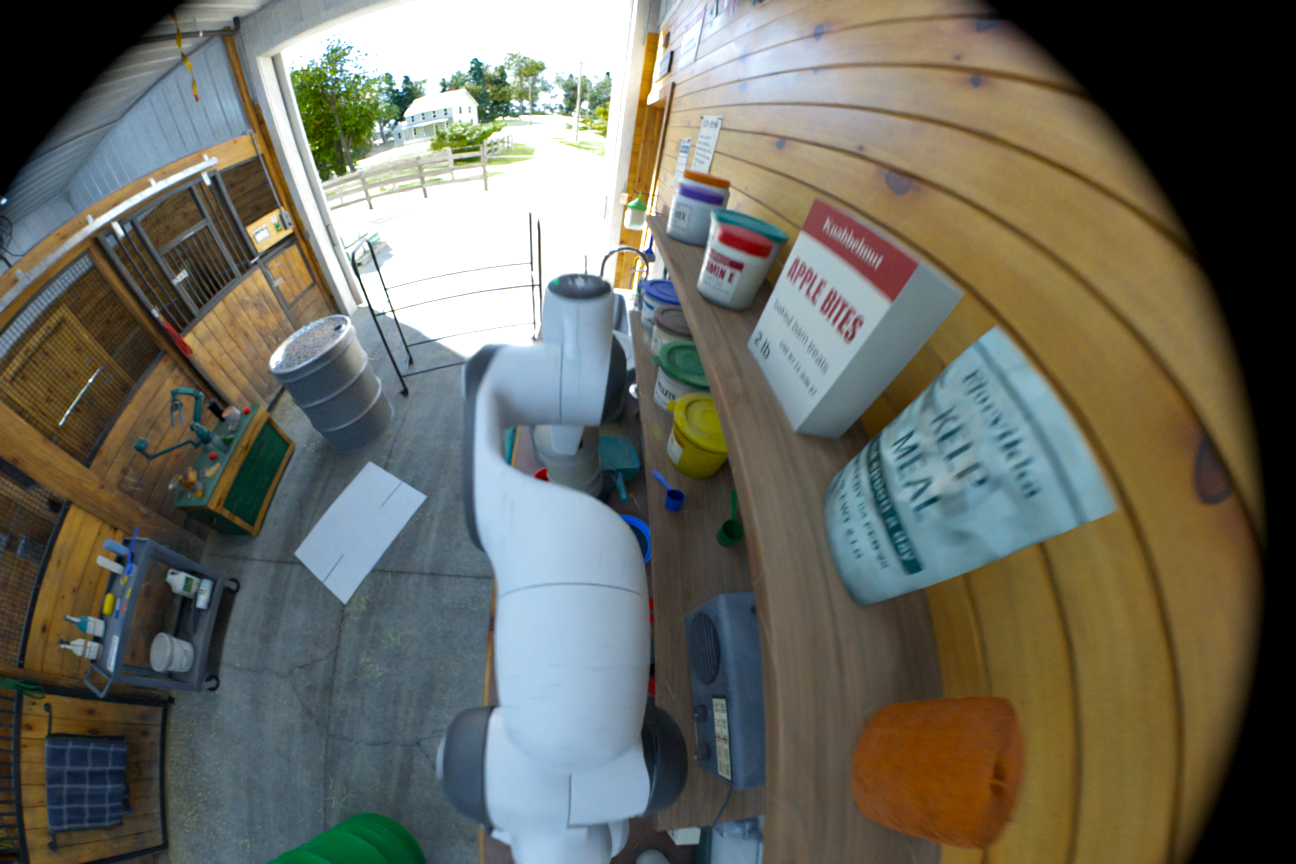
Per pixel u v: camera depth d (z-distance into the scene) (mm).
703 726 464
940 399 154
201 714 1292
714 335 388
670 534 655
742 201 538
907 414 188
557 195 5802
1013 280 97
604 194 2173
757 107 329
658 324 764
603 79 38640
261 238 1465
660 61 740
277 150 975
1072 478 66
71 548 592
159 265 684
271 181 1205
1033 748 102
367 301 1574
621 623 188
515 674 180
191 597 1400
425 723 1533
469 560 1909
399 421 2308
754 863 449
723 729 396
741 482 299
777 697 216
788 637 233
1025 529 95
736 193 554
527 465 1116
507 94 30358
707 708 456
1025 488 93
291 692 1487
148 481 1177
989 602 179
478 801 198
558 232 4265
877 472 208
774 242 381
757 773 345
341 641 1650
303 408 1699
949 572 152
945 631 227
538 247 1606
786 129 293
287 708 1444
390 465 2140
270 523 1898
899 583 194
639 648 193
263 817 1129
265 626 1615
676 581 617
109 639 708
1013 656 145
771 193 423
